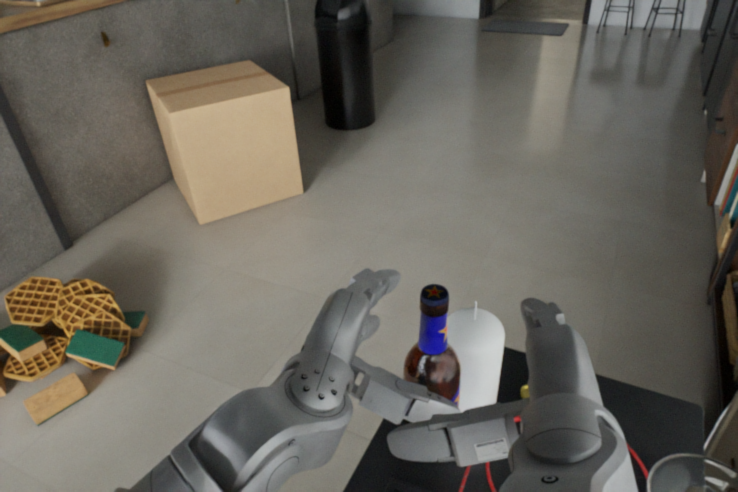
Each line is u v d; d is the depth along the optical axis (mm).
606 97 3380
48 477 1365
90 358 1613
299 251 2144
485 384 600
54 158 2130
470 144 2901
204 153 2199
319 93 3709
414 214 2334
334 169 2732
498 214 2301
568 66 3934
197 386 1591
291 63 3470
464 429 322
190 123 2111
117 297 1957
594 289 1866
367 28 2876
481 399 614
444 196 2451
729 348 1490
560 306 1803
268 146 2331
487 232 2191
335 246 2161
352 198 2477
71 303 1719
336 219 2331
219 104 2134
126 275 2066
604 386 663
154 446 1426
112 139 2357
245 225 2327
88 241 2280
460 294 1879
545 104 3332
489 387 607
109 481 1348
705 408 1441
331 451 348
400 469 584
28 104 1992
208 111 2125
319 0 2891
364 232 2236
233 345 1725
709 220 2184
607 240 2104
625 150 2749
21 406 1560
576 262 1997
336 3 2813
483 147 2862
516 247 2095
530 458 257
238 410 306
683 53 4056
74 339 1621
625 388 659
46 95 2047
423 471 581
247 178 2354
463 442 323
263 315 1838
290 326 1786
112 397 1571
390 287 515
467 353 572
